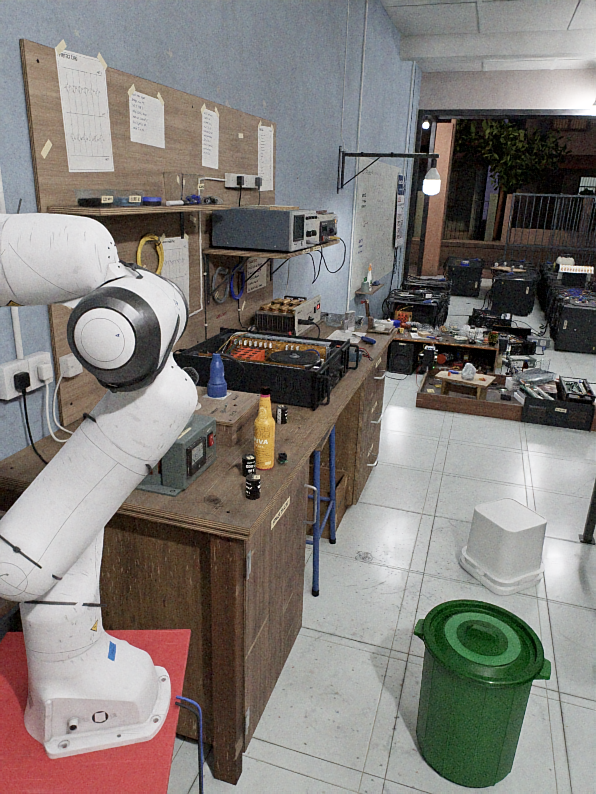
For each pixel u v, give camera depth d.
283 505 1.677
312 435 1.816
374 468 3.501
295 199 3.686
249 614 1.510
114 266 0.708
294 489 1.772
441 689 1.579
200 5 2.287
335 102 4.256
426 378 4.990
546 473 3.515
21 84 1.501
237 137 2.719
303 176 3.778
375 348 2.850
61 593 0.840
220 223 2.487
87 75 1.702
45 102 1.561
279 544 1.693
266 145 3.065
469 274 9.365
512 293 8.073
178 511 1.367
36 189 1.585
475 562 2.518
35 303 0.714
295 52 3.346
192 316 2.525
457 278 9.443
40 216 0.687
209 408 1.786
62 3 1.598
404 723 1.826
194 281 2.500
